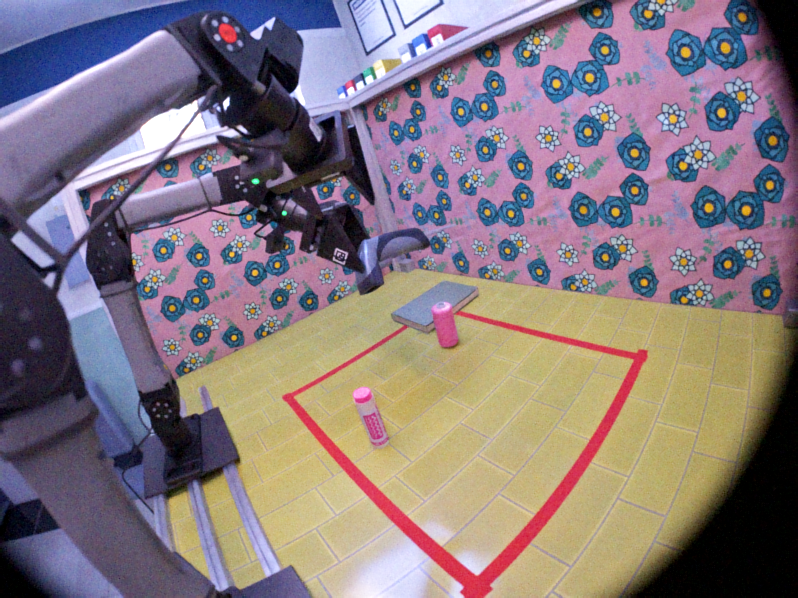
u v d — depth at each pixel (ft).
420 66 2.521
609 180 1.698
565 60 1.656
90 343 4.863
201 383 2.606
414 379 1.954
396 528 1.002
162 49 0.639
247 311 3.137
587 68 1.559
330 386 2.149
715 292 1.208
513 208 2.434
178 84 0.677
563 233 2.115
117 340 5.114
